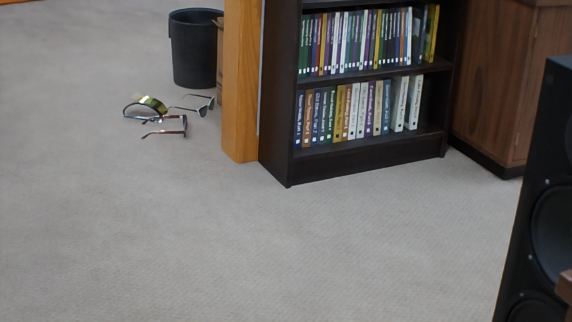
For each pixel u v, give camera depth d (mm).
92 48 3456
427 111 2654
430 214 2287
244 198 2310
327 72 2315
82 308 1793
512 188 2465
